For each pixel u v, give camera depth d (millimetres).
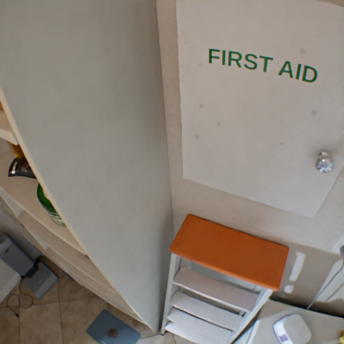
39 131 276
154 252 830
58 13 230
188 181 723
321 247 602
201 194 732
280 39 246
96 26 298
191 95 377
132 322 1488
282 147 350
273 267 629
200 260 688
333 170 318
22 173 625
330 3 177
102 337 1379
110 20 317
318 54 230
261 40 261
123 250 597
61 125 309
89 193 412
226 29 275
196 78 351
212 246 715
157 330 1407
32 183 650
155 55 471
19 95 230
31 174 630
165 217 827
